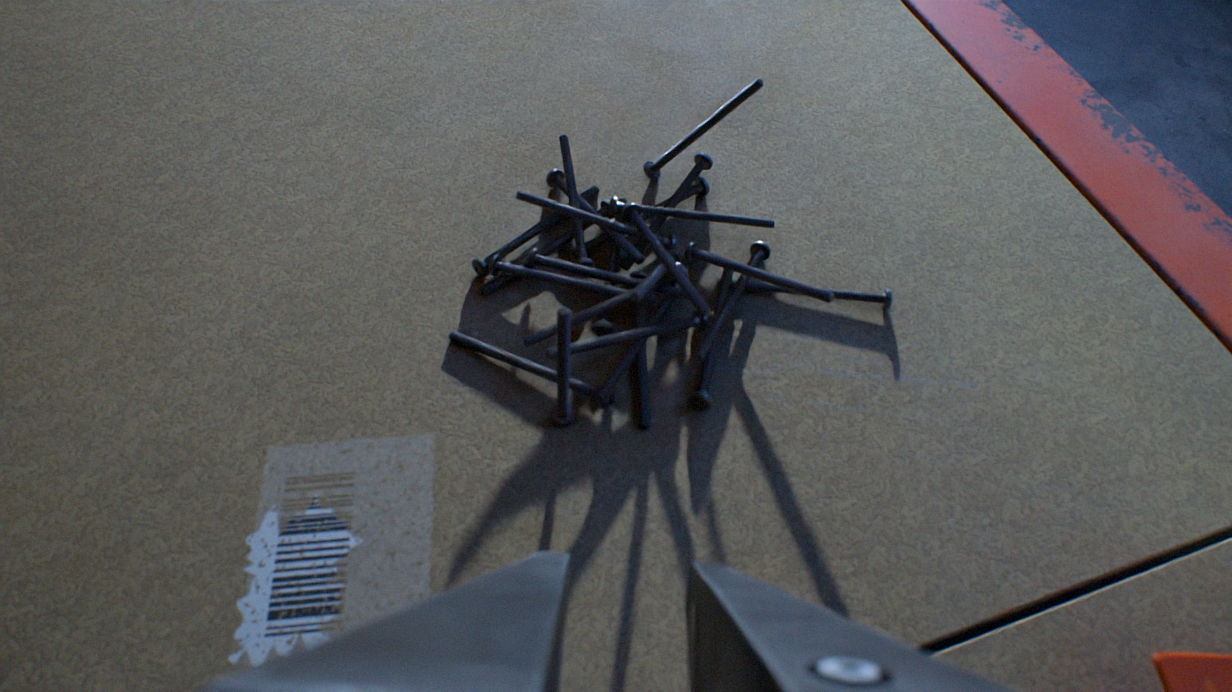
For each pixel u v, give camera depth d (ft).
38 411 0.803
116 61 1.108
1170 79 4.067
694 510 0.757
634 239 0.944
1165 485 0.780
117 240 0.929
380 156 1.013
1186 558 0.740
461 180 0.992
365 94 1.079
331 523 0.743
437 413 0.810
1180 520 0.760
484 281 0.905
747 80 1.109
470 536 0.739
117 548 0.727
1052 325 0.885
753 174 1.007
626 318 0.880
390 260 0.920
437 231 0.945
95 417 0.801
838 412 0.819
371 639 0.278
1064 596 0.734
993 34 1.177
